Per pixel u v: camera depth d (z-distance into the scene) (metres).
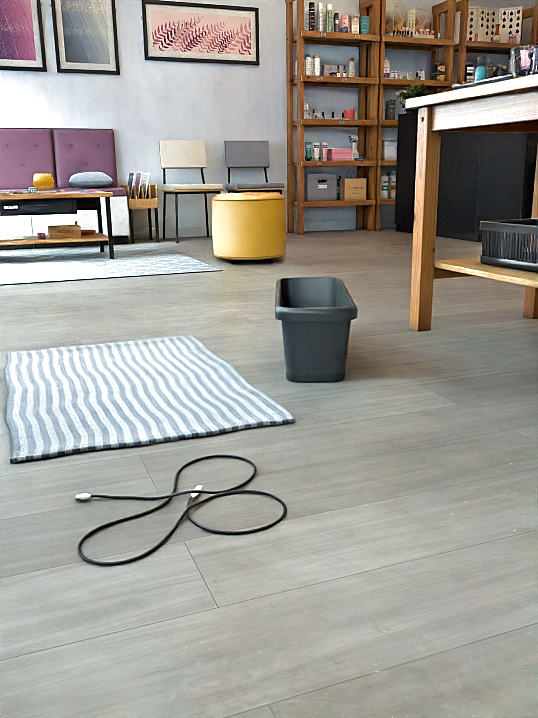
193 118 5.983
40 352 2.141
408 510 1.125
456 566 0.963
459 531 1.057
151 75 5.772
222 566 0.971
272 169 6.355
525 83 1.739
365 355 2.085
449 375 1.868
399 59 6.546
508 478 1.236
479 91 1.904
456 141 5.462
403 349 2.149
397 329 2.425
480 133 5.184
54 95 5.541
